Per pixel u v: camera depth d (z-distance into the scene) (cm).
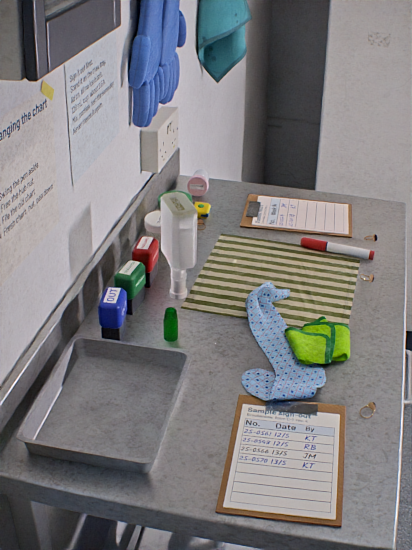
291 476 90.3
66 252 111.6
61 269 110.6
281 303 123.2
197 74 176.6
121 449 94.0
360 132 225.2
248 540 85.3
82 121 109.7
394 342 114.8
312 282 128.9
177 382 105.5
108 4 85.5
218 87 202.4
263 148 306.4
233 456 93.1
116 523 159.6
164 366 108.3
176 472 91.2
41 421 97.5
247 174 273.7
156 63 130.1
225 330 116.8
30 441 90.7
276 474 90.6
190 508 86.3
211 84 193.3
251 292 121.3
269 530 83.9
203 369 108.5
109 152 123.9
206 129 195.0
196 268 132.3
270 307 120.7
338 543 82.3
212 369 108.6
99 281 122.8
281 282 128.7
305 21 279.9
